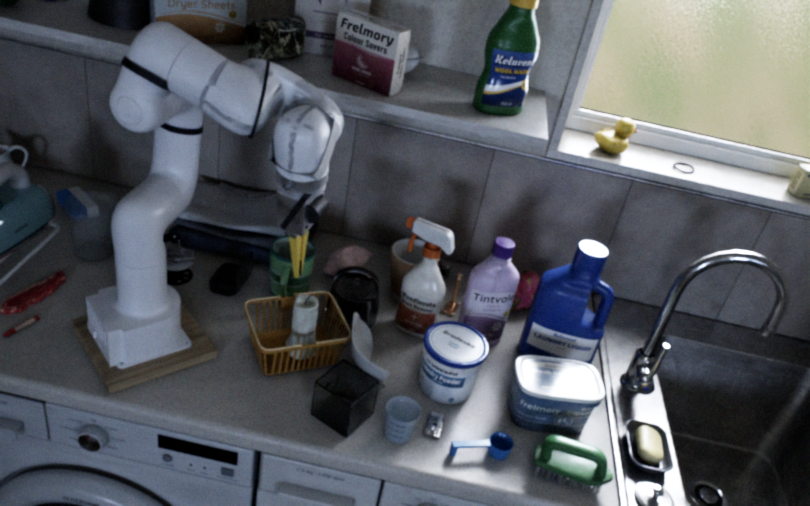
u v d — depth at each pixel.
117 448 1.269
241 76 0.963
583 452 1.149
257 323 1.329
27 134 1.660
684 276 1.277
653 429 1.288
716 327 1.651
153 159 1.195
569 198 1.556
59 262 1.427
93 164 1.679
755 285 1.607
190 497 1.322
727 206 1.515
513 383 1.291
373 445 1.182
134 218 1.099
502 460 1.204
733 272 1.597
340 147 1.566
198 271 1.481
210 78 0.950
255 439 1.160
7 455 1.330
